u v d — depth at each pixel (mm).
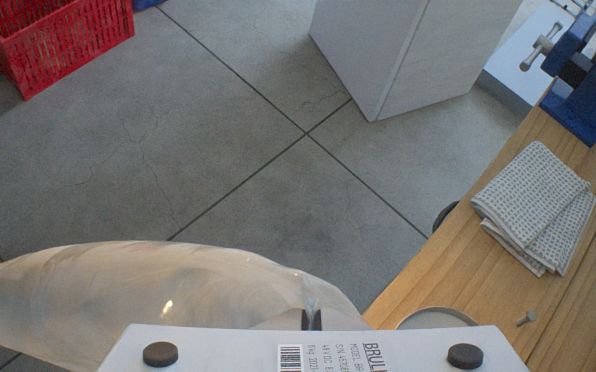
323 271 1523
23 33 1557
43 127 1705
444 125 1947
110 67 1910
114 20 1888
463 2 1501
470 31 1665
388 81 1702
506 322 554
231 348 81
